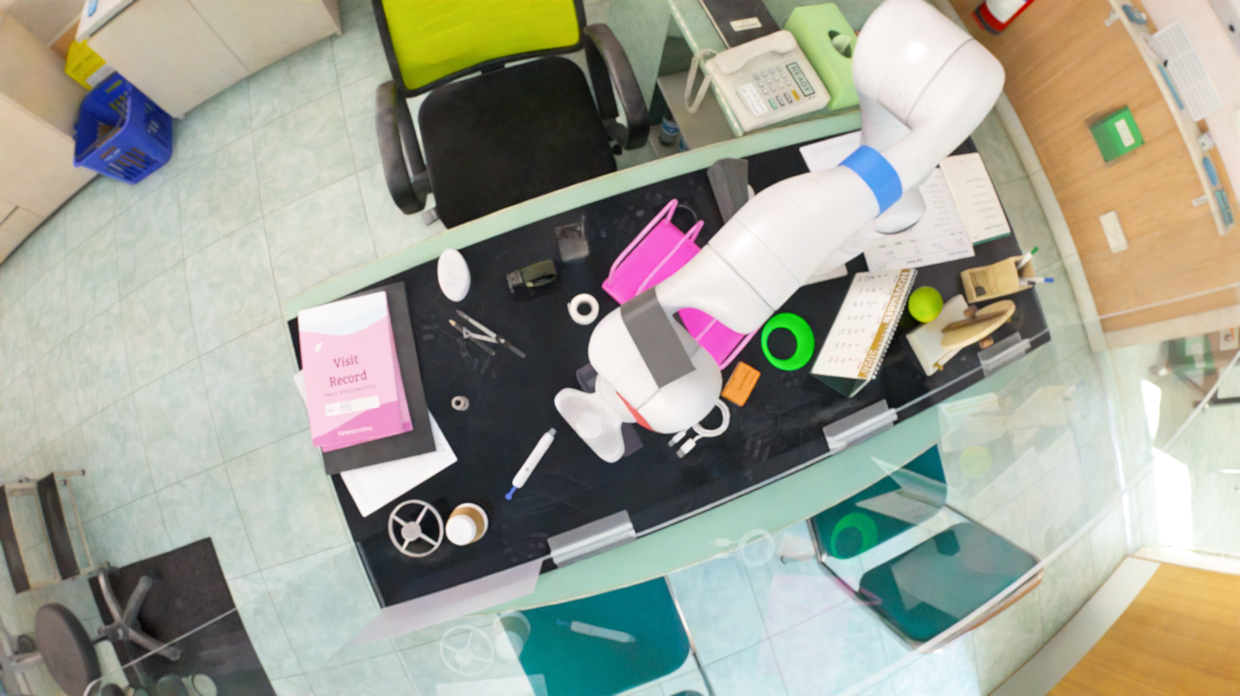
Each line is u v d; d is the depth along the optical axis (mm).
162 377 1619
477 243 975
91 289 1620
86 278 1622
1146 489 1830
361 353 924
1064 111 1566
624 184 1010
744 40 1056
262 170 1713
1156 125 1147
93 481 1552
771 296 366
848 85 989
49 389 1563
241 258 1679
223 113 1723
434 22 1094
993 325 813
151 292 1642
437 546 922
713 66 1039
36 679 1386
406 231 1724
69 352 1588
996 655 1711
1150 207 1321
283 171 1717
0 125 943
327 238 1706
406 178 1104
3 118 932
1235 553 1325
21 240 1527
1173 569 1440
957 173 1047
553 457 949
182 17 1226
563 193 1002
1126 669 1233
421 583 913
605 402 542
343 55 1772
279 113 1736
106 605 1498
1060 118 1604
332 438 907
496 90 1330
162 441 1597
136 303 1634
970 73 285
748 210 365
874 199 336
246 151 1715
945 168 1044
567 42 1271
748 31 1059
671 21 1176
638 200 1001
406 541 897
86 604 1489
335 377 917
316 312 925
